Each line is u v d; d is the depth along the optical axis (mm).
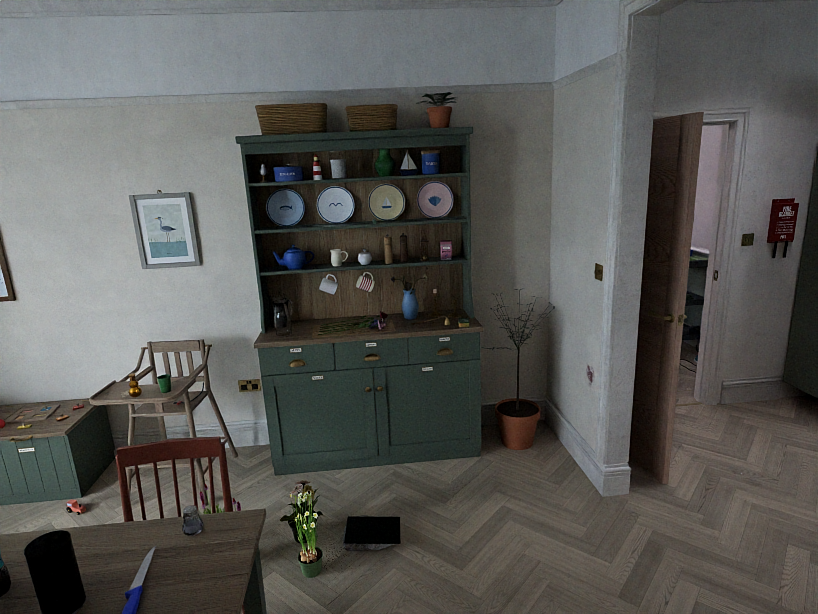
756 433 3534
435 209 3336
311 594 2358
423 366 3176
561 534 2663
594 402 3009
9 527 2922
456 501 2965
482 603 2266
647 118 2447
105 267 3296
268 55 3077
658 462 3034
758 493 2911
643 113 2439
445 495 3024
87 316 3363
